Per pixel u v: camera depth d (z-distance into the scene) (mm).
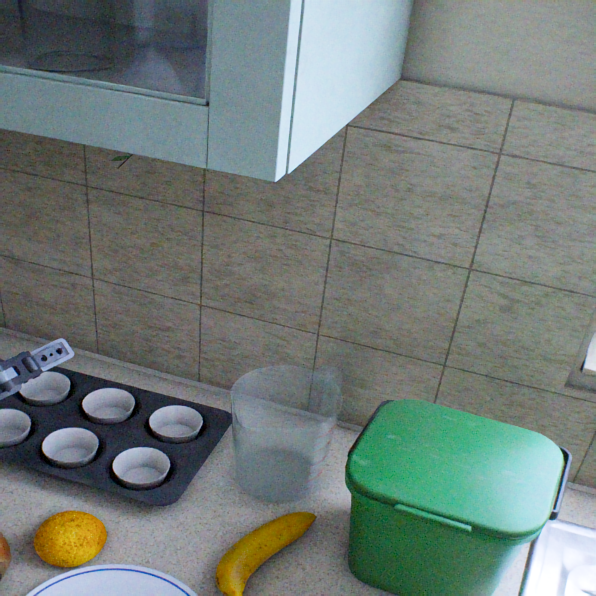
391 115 832
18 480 970
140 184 988
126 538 908
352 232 926
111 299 1114
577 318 891
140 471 994
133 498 926
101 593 832
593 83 756
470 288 916
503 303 912
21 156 1026
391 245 919
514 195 836
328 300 991
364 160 871
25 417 1028
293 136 570
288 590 863
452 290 925
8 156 1034
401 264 928
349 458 801
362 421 1084
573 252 849
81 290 1124
